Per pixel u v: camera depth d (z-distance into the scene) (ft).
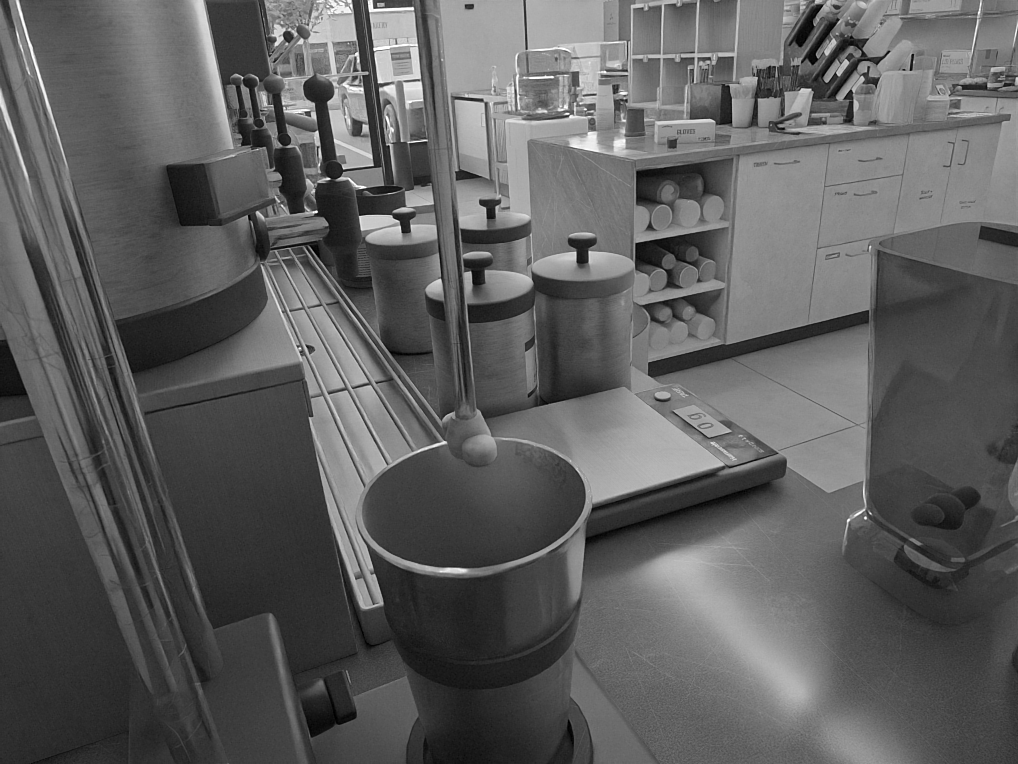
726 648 1.550
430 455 1.130
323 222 1.640
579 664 1.411
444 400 2.437
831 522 1.924
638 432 2.170
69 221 0.763
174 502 1.299
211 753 0.783
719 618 1.632
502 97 20.510
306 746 0.948
